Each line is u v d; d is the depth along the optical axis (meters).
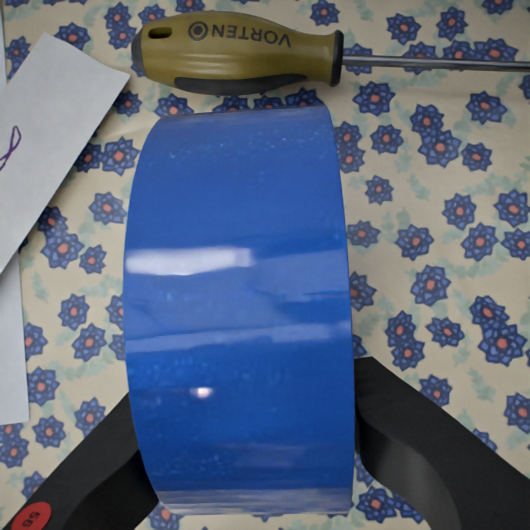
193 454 0.099
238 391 0.093
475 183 0.223
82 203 0.236
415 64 0.211
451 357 0.214
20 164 0.239
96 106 0.237
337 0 0.239
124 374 0.224
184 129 0.116
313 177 0.099
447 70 0.230
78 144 0.233
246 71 0.208
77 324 0.229
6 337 0.230
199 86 0.216
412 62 0.211
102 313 0.229
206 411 0.095
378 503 0.209
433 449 0.095
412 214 0.223
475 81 0.228
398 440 0.099
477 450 0.094
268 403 0.093
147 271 0.094
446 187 0.224
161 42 0.207
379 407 0.108
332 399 0.092
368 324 0.219
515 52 0.229
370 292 0.221
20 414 0.225
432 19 0.234
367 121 0.230
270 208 0.096
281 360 0.091
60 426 0.224
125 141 0.238
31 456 0.223
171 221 0.097
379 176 0.227
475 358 0.214
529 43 0.229
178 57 0.207
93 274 0.231
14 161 0.239
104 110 0.233
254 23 0.204
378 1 0.237
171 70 0.212
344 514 0.209
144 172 0.104
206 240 0.095
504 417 0.210
